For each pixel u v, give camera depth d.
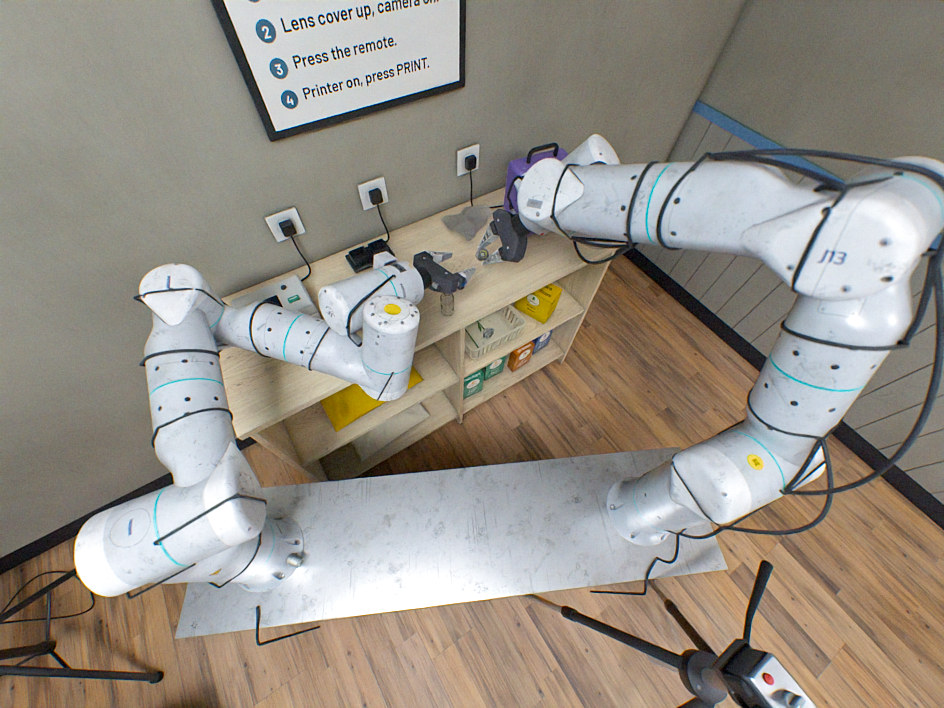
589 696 1.339
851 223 0.334
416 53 0.915
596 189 0.538
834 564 1.573
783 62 1.406
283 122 0.869
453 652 1.393
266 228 1.049
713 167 0.436
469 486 0.953
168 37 0.686
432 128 1.101
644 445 1.817
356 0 0.780
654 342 2.127
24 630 1.396
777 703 0.554
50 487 1.308
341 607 0.816
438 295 1.152
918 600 1.514
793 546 1.605
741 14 1.444
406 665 1.371
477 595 0.834
